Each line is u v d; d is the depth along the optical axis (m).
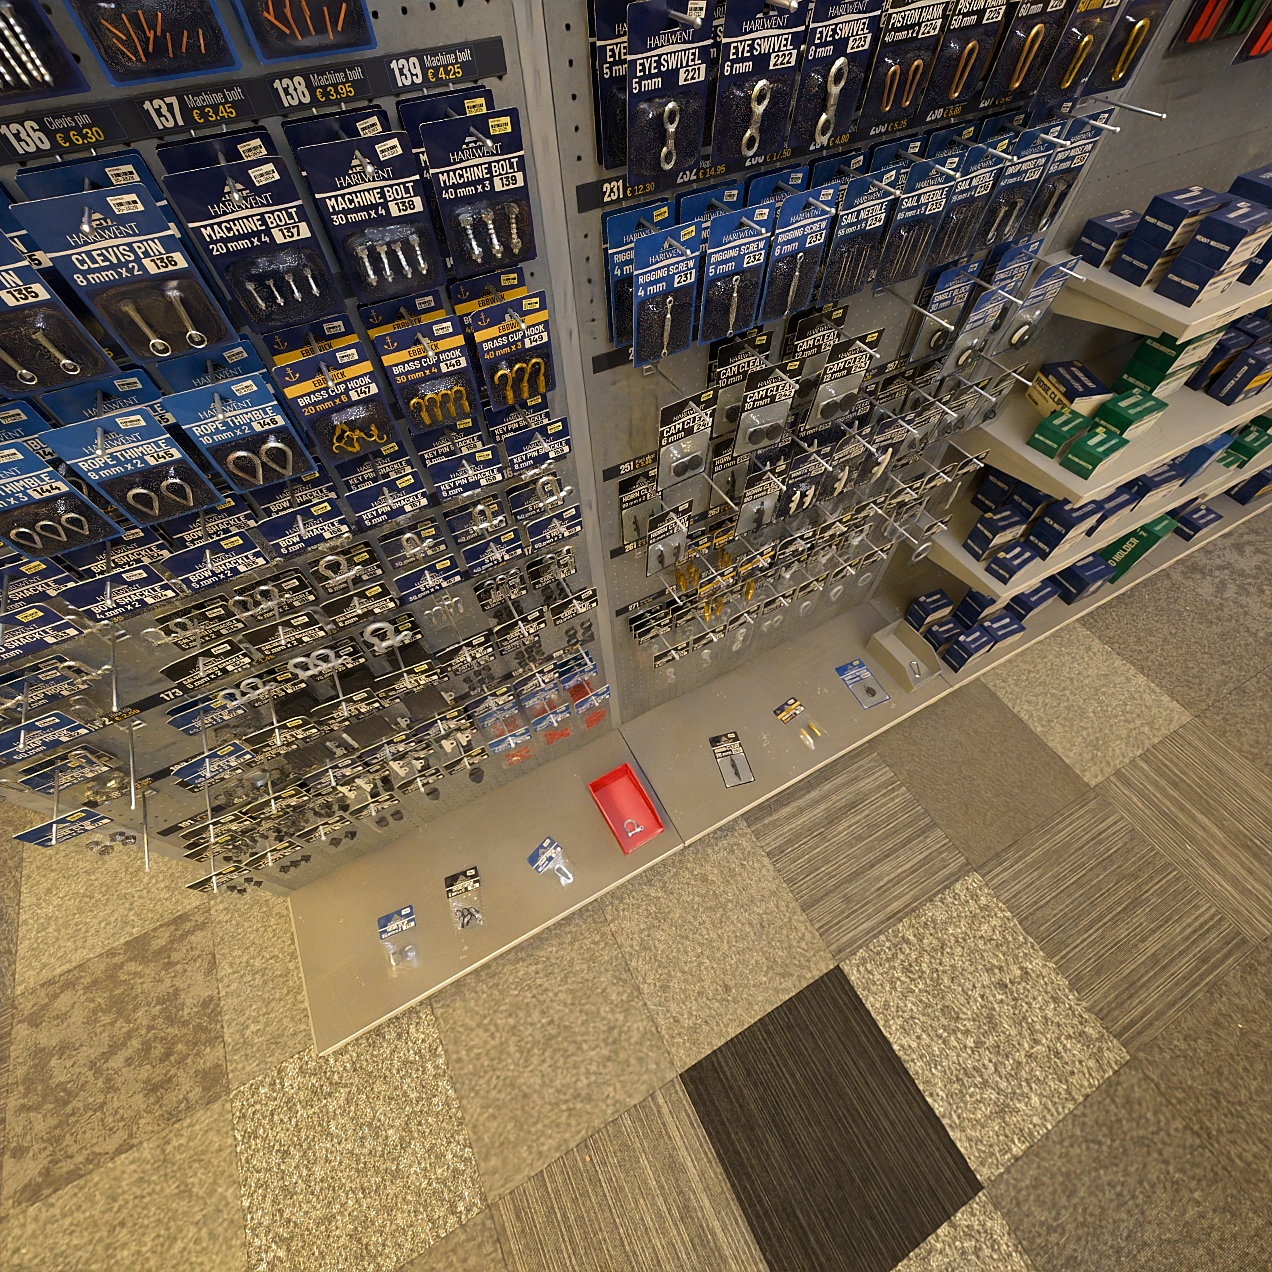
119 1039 1.497
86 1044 1.493
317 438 0.625
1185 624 2.118
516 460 0.755
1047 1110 1.364
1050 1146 1.328
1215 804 1.751
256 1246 1.274
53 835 0.792
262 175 0.454
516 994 1.527
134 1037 1.499
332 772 1.031
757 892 1.650
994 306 0.986
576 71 0.573
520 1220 1.285
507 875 1.554
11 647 0.611
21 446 0.504
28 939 1.637
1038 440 1.317
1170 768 1.817
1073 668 2.029
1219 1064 1.403
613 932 1.603
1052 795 1.781
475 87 0.538
